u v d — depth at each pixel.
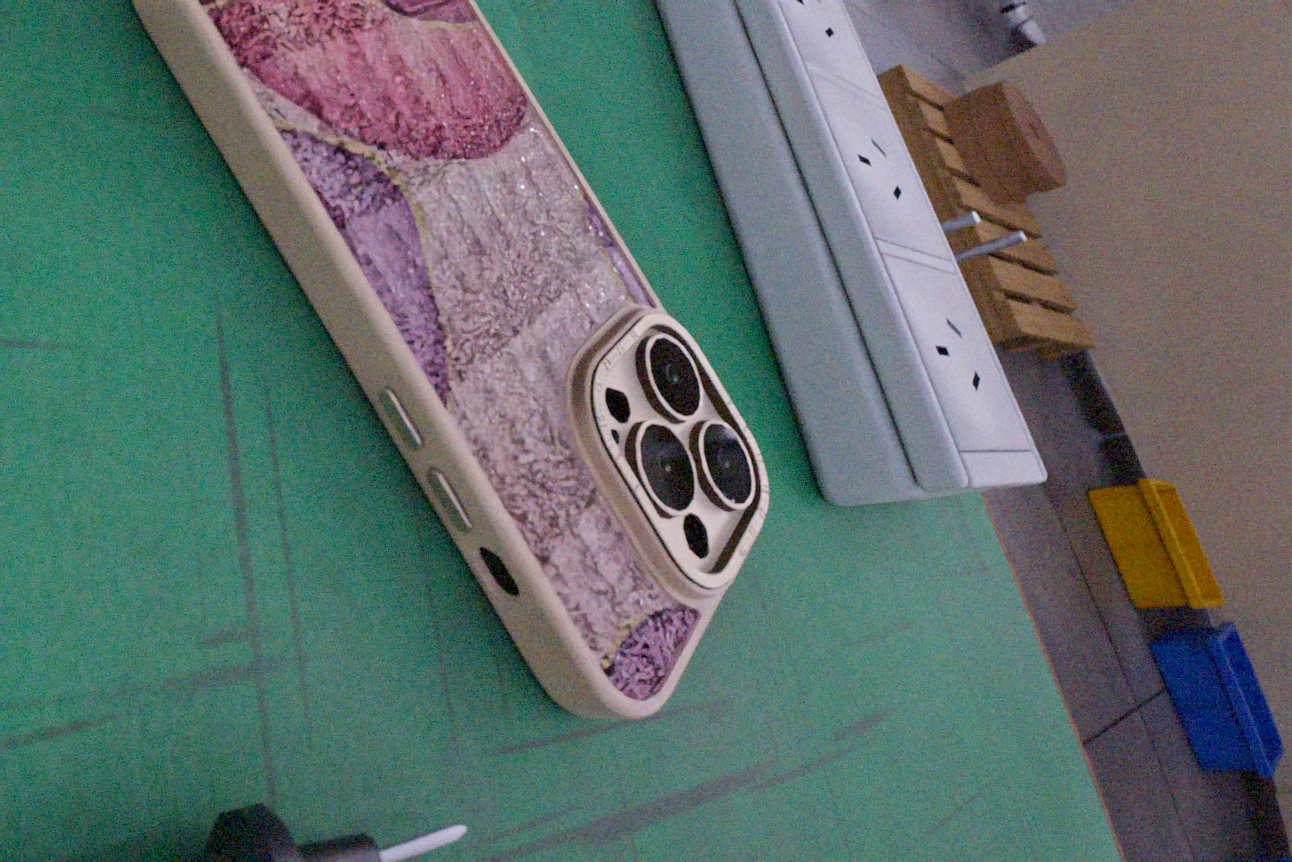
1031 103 3.261
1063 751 0.225
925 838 0.175
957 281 0.221
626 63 0.227
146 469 0.109
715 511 0.154
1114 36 3.072
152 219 0.124
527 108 0.170
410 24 0.158
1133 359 2.953
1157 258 2.925
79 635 0.097
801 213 0.209
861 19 3.351
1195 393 2.816
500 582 0.136
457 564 0.132
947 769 0.189
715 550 0.150
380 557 0.124
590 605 0.129
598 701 0.125
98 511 0.104
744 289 0.218
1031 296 2.759
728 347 0.202
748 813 0.148
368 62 0.147
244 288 0.129
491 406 0.133
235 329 0.125
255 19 0.135
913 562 0.216
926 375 0.186
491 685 0.127
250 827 0.088
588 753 0.133
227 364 0.122
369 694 0.115
